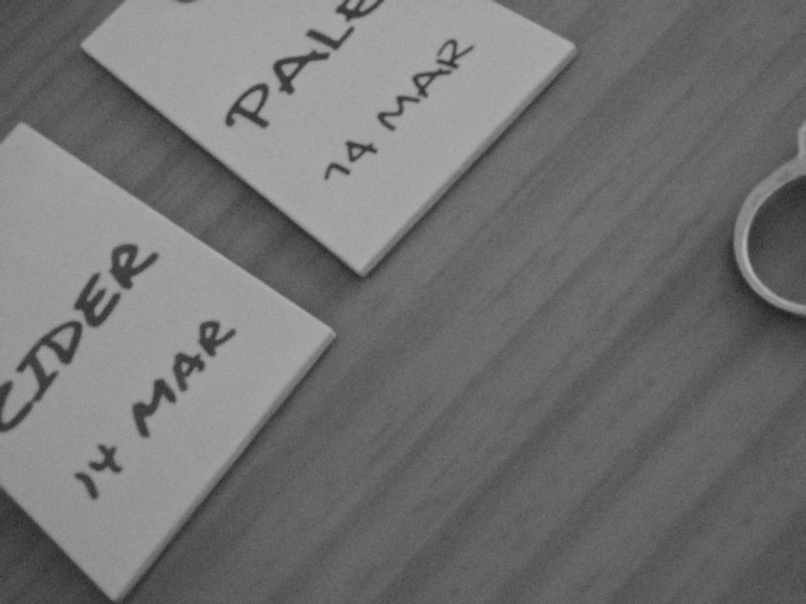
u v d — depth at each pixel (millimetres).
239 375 159
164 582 151
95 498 158
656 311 143
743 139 150
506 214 158
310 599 142
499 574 134
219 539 151
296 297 165
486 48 171
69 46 213
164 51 199
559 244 153
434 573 137
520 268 153
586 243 151
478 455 142
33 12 222
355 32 183
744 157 148
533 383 144
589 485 135
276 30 190
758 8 159
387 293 159
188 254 174
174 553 152
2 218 194
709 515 128
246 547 149
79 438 165
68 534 157
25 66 215
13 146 202
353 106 176
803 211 142
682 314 141
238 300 166
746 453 130
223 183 181
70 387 170
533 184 159
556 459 138
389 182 166
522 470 139
